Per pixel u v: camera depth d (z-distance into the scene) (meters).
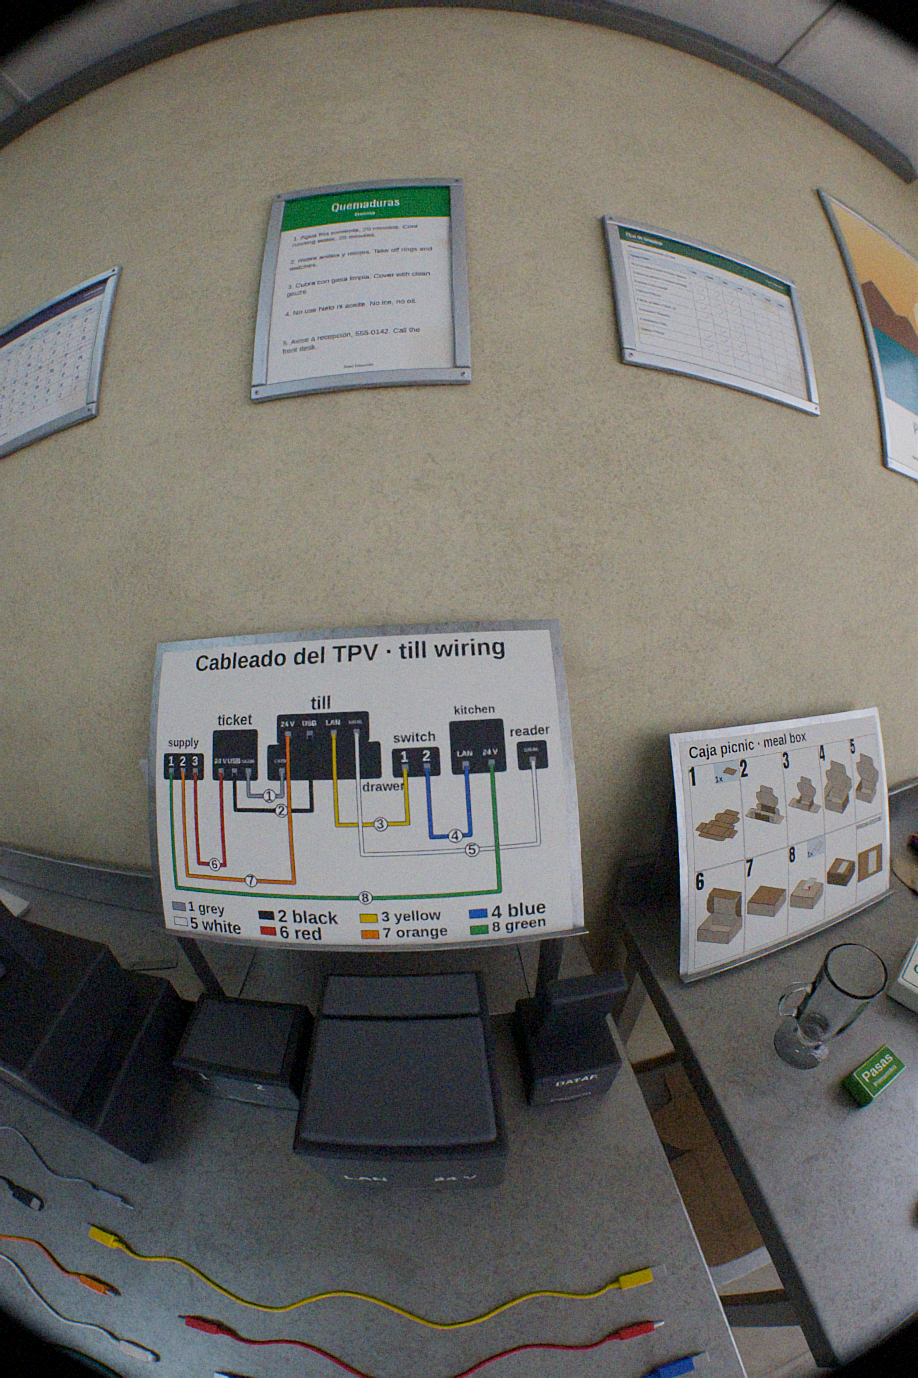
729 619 0.500
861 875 0.454
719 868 0.452
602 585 0.477
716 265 0.357
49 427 0.343
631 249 0.353
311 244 0.329
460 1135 0.185
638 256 0.356
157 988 0.315
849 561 0.491
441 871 0.378
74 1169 0.123
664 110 0.250
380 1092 0.217
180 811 0.373
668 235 0.339
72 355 0.323
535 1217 0.177
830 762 0.490
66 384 0.334
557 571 0.469
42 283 0.268
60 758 0.476
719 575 0.483
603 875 0.591
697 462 0.443
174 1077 0.273
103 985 0.258
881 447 0.442
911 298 0.343
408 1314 0.085
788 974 0.381
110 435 0.373
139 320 0.331
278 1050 0.291
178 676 0.403
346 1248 0.142
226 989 0.411
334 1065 0.235
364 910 0.366
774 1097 0.235
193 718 0.395
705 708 0.530
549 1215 0.177
